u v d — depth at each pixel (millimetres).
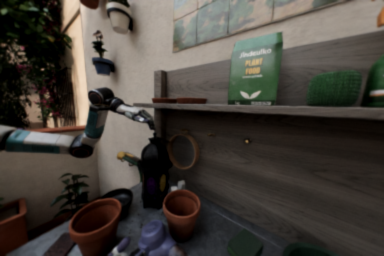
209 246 405
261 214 470
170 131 709
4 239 908
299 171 392
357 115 212
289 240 426
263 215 466
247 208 498
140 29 839
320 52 341
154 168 510
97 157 1574
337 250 360
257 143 454
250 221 497
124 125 1094
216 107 359
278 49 312
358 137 317
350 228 341
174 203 484
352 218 337
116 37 1027
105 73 1015
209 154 575
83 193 1249
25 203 1061
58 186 1314
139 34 851
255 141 457
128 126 1056
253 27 458
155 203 540
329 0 346
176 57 685
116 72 1084
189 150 606
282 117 404
